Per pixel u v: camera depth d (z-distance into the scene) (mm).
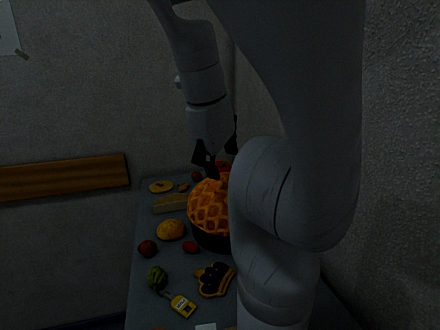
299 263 229
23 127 772
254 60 111
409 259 297
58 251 983
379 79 310
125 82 809
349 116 126
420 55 254
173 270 490
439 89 240
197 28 302
